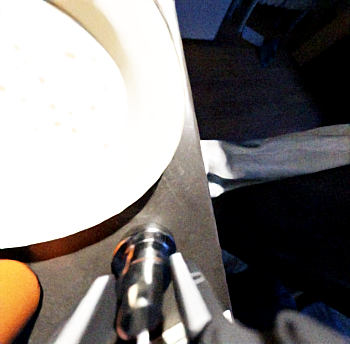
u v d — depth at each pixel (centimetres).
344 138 17.9
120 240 7.4
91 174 5.9
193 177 8.7
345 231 18.0
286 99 102.8
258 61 90.6
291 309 69.2
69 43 5.6
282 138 24.5
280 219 25.6
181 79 6.0
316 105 113.7
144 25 5.4
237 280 86.8
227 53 83.1
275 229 27.4
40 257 6.8
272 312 68.4
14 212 5.0
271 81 96.2
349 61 82.3
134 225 8.0
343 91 97.5
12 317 5.3
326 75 94.2
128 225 7.9
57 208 5.4
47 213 5.3
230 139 92.8
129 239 7.1
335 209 18.8
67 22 5.4
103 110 6.3
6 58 5.1
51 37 5.4
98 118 6.3
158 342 9.4
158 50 5.6
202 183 9.0
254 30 86.4
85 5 5.1
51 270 7.0
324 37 81.8
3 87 5.1
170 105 6.1
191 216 9.1
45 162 5.9
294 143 22.9
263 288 78.8
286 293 75.2
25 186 5.4
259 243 30.7
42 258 6.8
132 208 7.8
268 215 27.6
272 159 27.4
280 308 69.3
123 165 6.0
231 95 88.2
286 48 96.0
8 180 5.4
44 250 6.8
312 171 20.5
